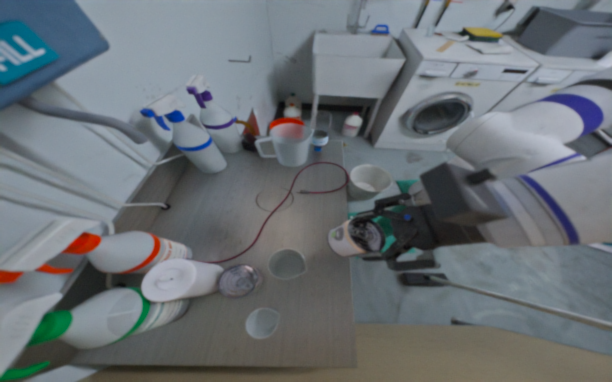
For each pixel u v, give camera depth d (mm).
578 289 1274
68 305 339
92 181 376
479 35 1339
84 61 232
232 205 557
